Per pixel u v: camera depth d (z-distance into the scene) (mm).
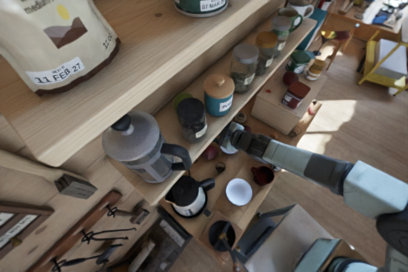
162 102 572
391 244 296
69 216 526
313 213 1620
